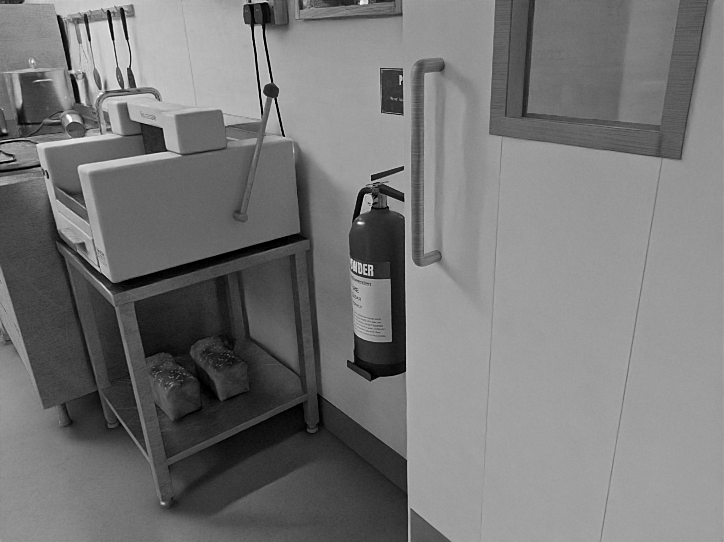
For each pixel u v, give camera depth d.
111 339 2.053
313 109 1.571
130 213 1.396
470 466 1.053
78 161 1.696
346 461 1.861
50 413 2.161
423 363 1.078
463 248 0.917
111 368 2.083
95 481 1.820
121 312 1.451
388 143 1.372
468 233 0.900
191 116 1.423
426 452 1.149
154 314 2.130
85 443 1.993
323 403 1.985
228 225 1.570
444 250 0.952
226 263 1.588
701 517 0.722
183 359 2.164
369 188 1.313
